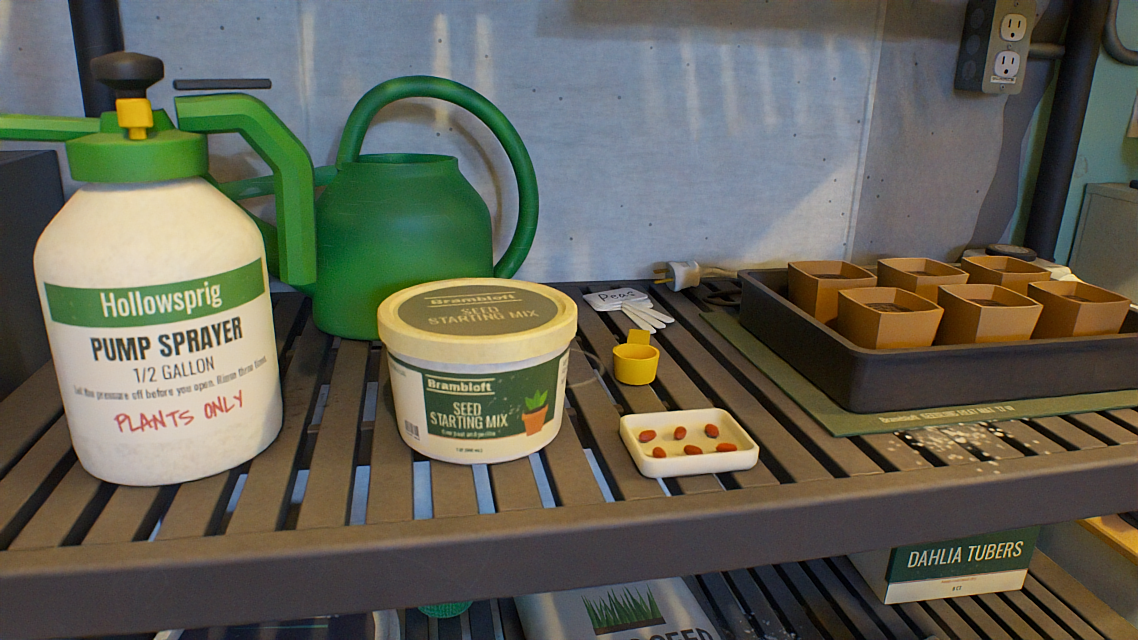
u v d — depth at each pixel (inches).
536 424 17.44
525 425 17.20
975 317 21.38
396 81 23.51
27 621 13.37
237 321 16.00
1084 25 31.41
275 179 17.36
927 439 19.00
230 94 16.27
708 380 22.33
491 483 16.97
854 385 19.73
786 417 20.24
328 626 22.24
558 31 28.62
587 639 27.12
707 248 33.00
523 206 25.90
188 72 26.42
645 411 20.24
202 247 15.07
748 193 32.51
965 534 17.60
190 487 16.00
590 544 15.36
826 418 19.77
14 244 23.12
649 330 24.02
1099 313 21.92
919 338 20.87
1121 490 18.34
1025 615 32.53
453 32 27.86
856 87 31.87
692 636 27.39
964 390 20.36
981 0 30.68
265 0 26.17
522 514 15.45
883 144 33.05
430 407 16.75
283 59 26.95
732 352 24.56
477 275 25.26
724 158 31.74
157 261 14.48
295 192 17.33
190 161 15.39
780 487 16.67
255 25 26.37
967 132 33.72
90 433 15.45
